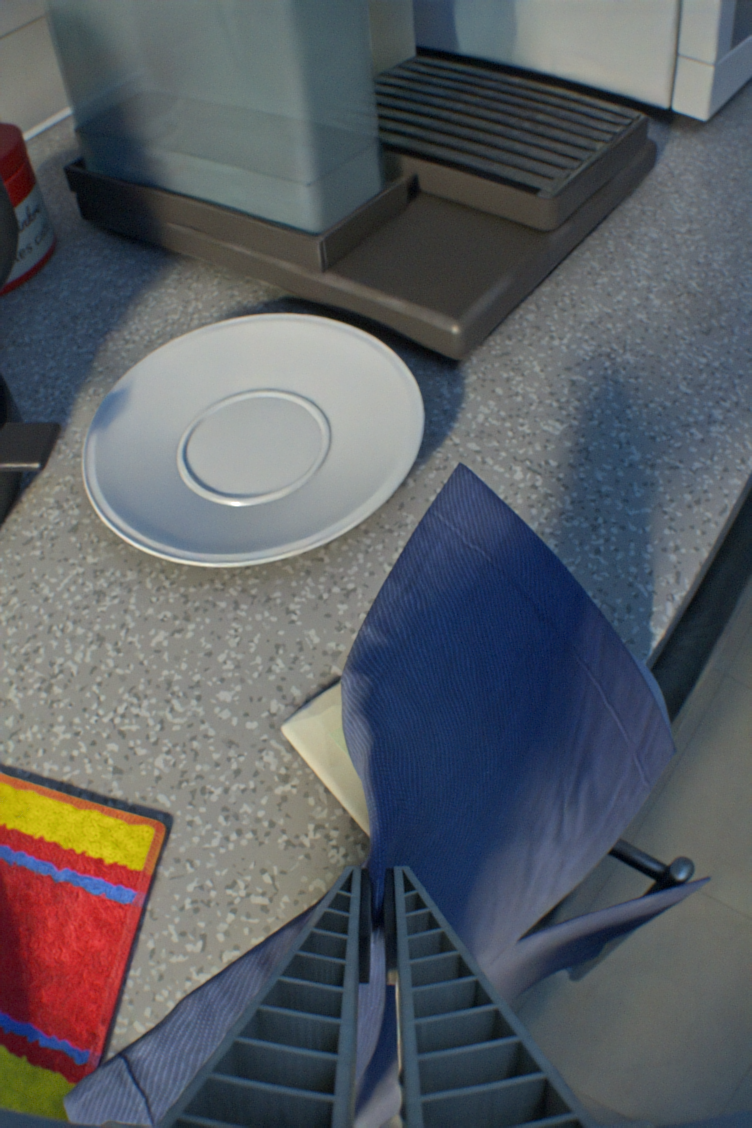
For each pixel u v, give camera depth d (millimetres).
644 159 483
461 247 422
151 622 339
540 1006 1024
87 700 320
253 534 343
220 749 305
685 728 1246
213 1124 77
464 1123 85
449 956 125
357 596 340
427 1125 83
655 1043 972
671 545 343
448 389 403
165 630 336
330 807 290
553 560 277
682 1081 933
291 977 123
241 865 279
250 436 386
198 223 444
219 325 413
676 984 1019
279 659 326
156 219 467
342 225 408
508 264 411
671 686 376
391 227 437
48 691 323
